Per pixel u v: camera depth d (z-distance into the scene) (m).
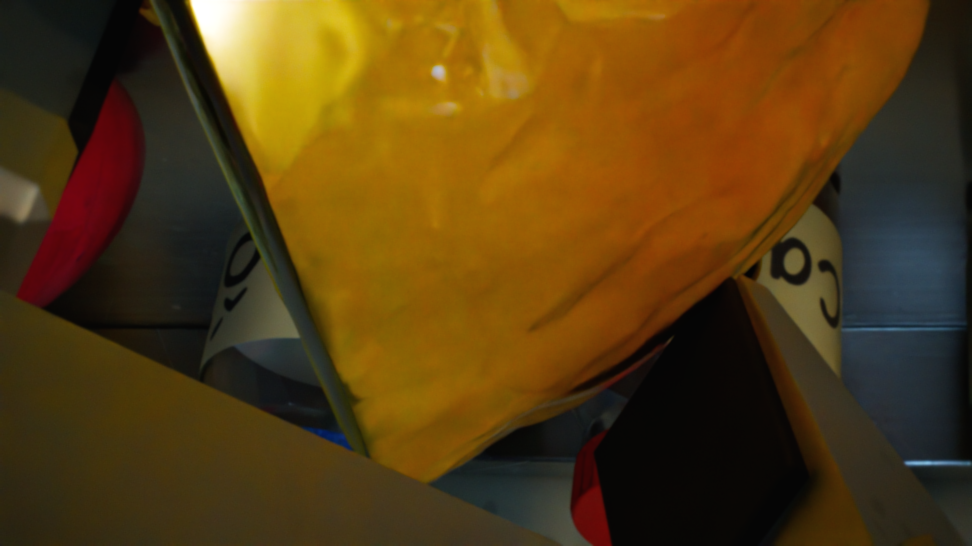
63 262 0.461
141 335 0.620
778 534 0.131
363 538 0.082
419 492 0.088
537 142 0.128
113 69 0.125
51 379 0.079
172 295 0.602
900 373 0.555
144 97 0.506
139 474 0.077
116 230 0.478
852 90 0.155
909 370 0.555
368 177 0.120
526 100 0.126
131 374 0.083
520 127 0.126
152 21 0.429
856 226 0.520
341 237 0.121
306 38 0.115
